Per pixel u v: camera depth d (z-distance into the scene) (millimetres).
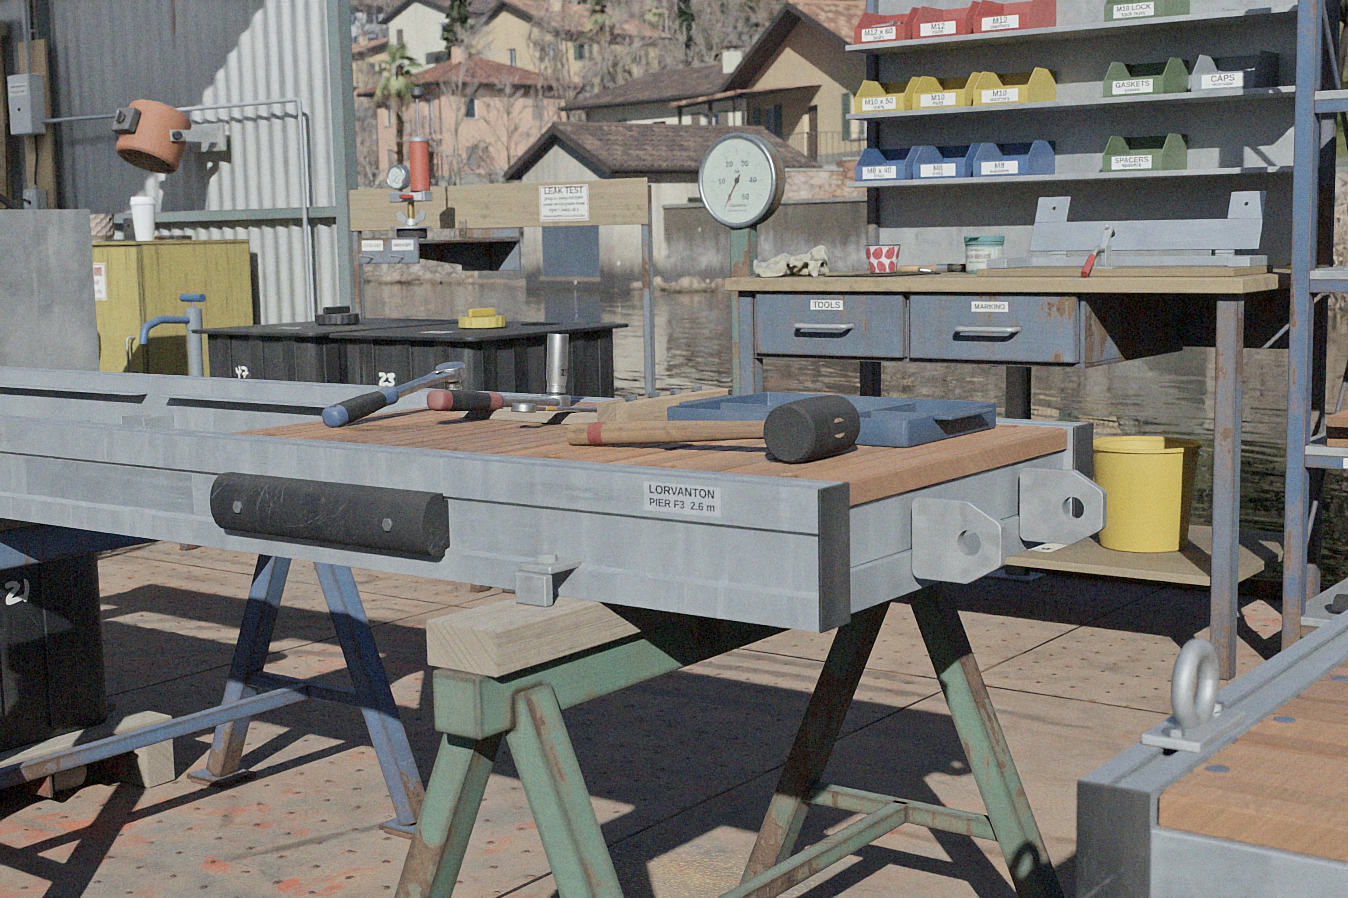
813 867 2162
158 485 2139
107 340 6290
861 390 4913
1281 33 4185
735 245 5145
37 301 5319
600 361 5327
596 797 3078
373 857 2803
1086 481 1856
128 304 6194
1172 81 4242
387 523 1848
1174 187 4382
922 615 2287
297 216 6400
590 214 5479
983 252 4329
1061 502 1876
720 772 3205
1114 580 4828
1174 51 4343
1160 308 4221
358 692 2951
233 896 2648
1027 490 1898
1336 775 1196
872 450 1835
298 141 6433
